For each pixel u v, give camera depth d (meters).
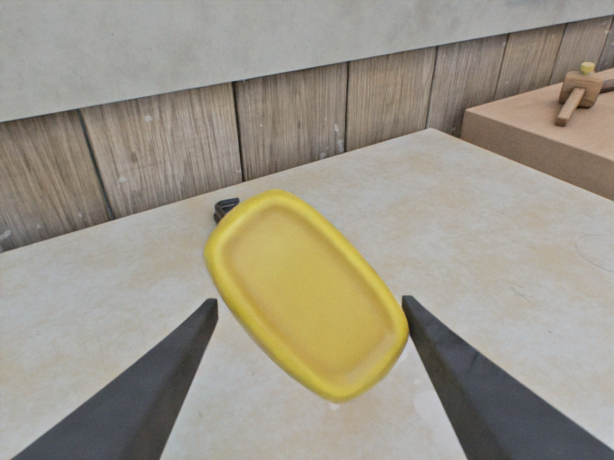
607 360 0.362
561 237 0.509
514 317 0.404
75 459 0.071
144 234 0.526
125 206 0.592
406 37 0.694
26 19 0.426
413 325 0.134
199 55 0.532
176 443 0.308
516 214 0.552
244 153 0.655
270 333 0.126
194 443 0.308
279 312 0.128
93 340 0.388
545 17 0.861
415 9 0.678
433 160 0.687
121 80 0.498
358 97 0.724
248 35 0.554
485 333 0.389
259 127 0.648
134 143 0.559
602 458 0.069
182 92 0.562
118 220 0.553
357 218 0.549
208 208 0.574
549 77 1.003
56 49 0.451
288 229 0.132
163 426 0.094
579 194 0.592
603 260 0.473
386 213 0.558
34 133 0.493
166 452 0.303
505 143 0.776
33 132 0.492
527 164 0.753
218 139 0.621
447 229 0.526
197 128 0.596
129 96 0.511
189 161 0.612
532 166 0.746
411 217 0.550
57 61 0.456
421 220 0.543
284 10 0.564
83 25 0.454
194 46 0.524
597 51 1.063
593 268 0.462
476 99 0.895
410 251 0.491
